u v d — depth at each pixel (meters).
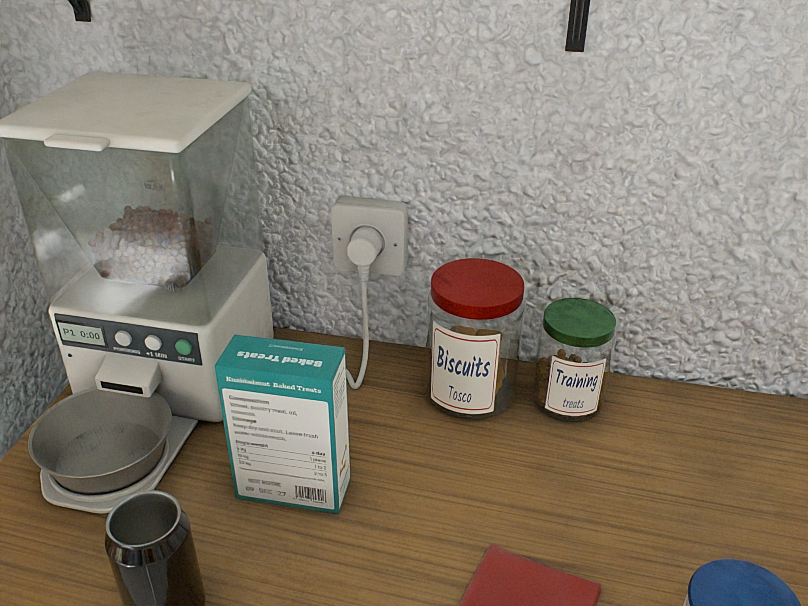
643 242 0.865
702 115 0.778
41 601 0.679
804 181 0.791
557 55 0.778
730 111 0.771
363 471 0.813
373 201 0.903
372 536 0.742
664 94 0.776
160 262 0.814
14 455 0.829
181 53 0.864
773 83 0.748
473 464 0.822
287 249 0.976
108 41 0.876
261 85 0.863
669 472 0.813
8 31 0.896
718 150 0.793
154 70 0.883
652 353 0.941
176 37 0.856
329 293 0.997
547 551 0.728
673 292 0.891
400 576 0.704
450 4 0.773
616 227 0.863
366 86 0.839
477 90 0.815
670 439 0.855
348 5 0.796
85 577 0.700
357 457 0.830
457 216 0.898
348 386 0.930
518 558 0.716
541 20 0.763
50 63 0.909
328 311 1.013
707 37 0.739
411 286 0.964
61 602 0.678
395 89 0.834
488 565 0.710
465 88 0.816
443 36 0.792
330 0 0.797
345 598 0.684
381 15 0.794
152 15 0.848
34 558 0.717
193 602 0.644
